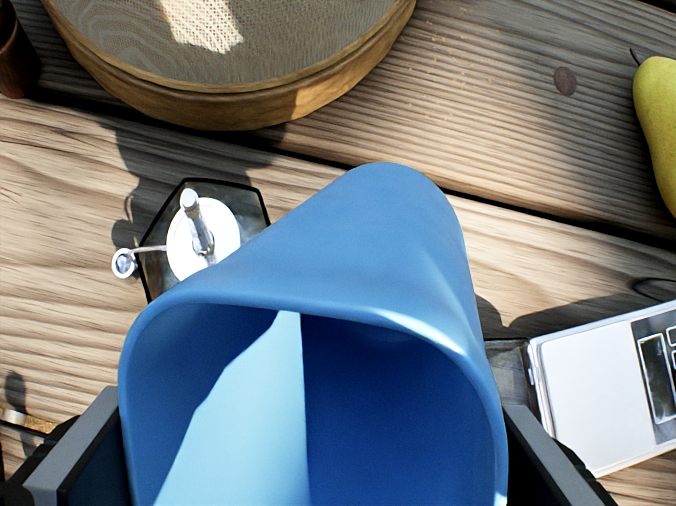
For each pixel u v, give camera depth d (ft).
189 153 1.072
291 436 0.484
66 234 1.013
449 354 0.249
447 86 1.159
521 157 1.136
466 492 0.375
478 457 0.335
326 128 1.111
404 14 1.097
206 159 1.073
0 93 1.069
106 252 1.012
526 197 1.121
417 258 0.329
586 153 1.154
